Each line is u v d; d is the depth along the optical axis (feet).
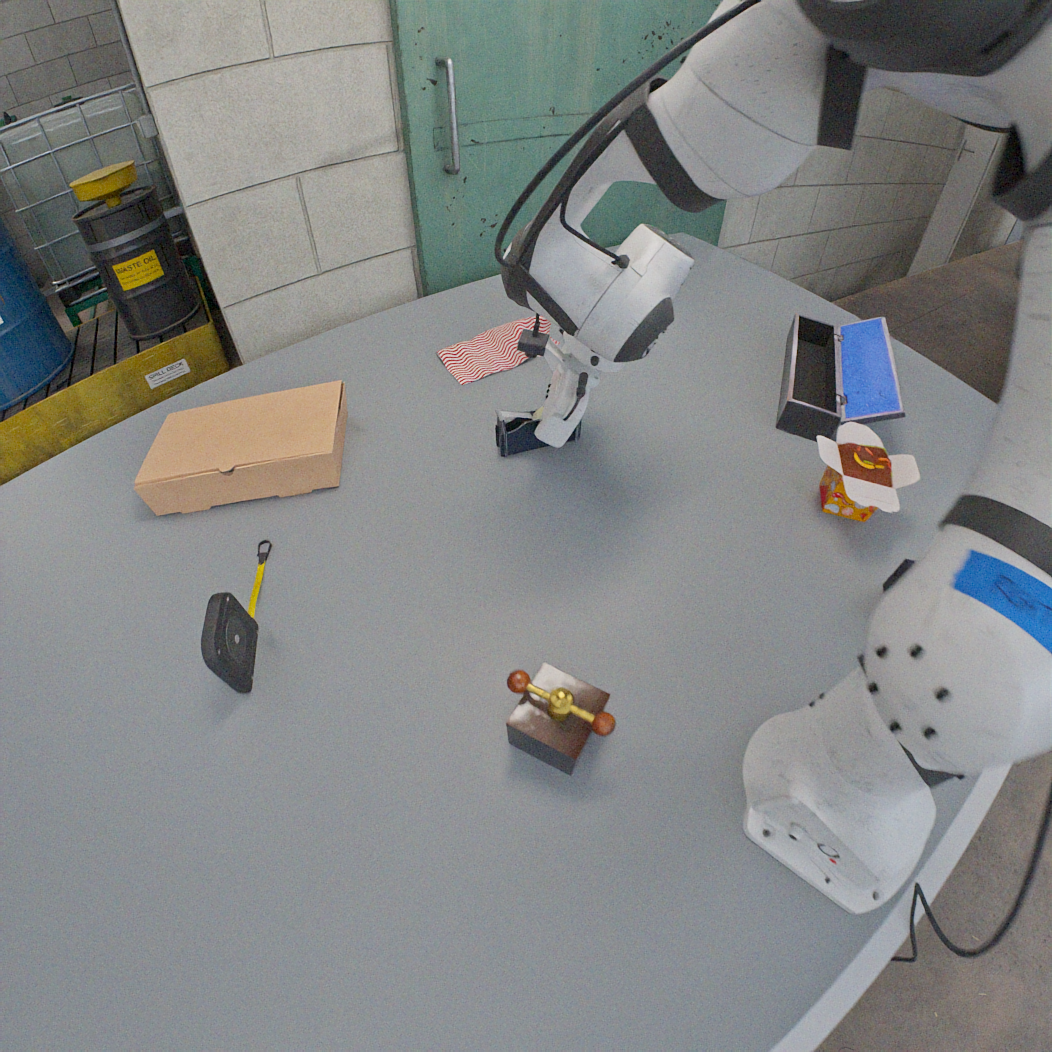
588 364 2.010
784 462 2.490
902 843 1.135
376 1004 1.113
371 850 1.403
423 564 2.094
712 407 2.763
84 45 7.930
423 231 3.737
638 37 3.338
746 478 2.412
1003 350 8.318
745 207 5.798
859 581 2.026
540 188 4.010
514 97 3.286
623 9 3.092
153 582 2.016
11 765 1.438
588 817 1.481
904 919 1.199
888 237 8.531
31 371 5.477
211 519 2.249
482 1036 1.069
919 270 10.644
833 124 0.793
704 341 3.224
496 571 2.074
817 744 1.199
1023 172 0.528
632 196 4.579
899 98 5.762
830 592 1.994
